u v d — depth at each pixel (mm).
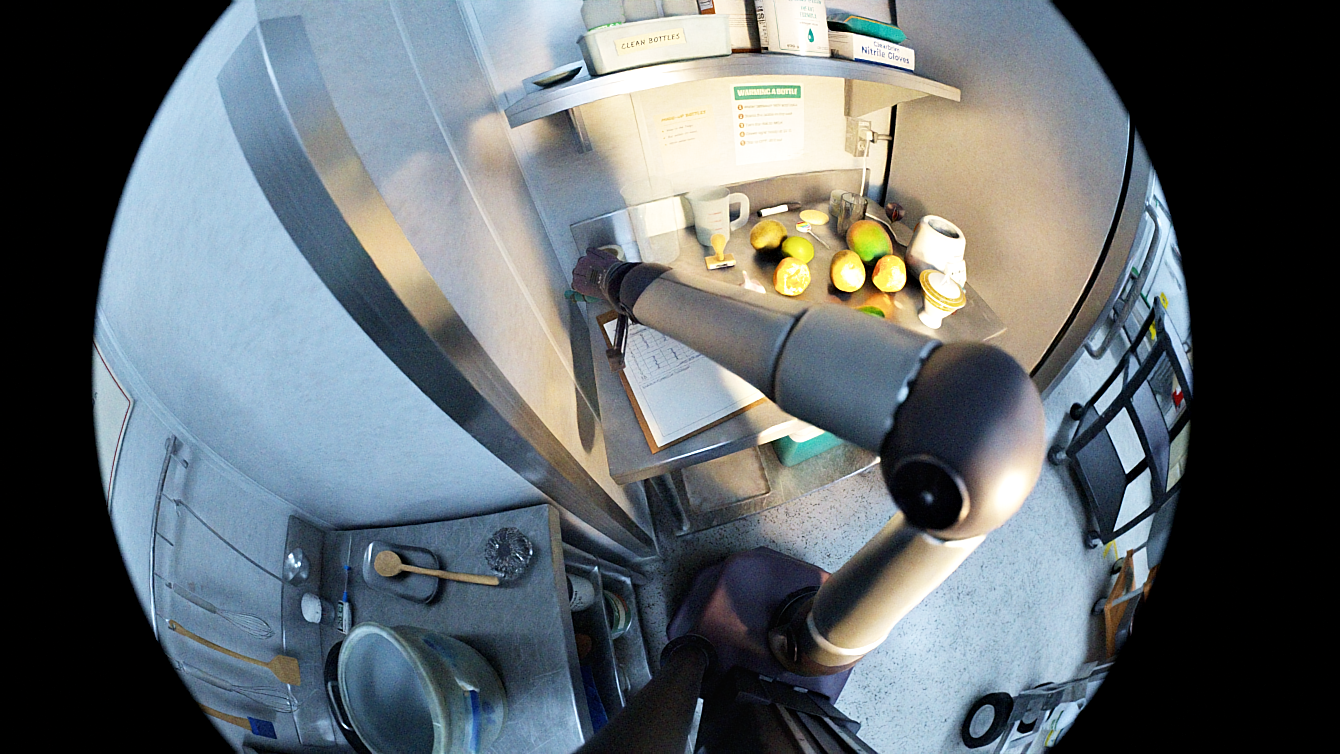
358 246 157
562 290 780
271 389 211
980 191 427
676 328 305
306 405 242
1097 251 154
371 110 155
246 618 177
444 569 414
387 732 168
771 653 379
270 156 84
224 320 136
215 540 187
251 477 318
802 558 1060
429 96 247
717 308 254
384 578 408
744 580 461
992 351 96
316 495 392
